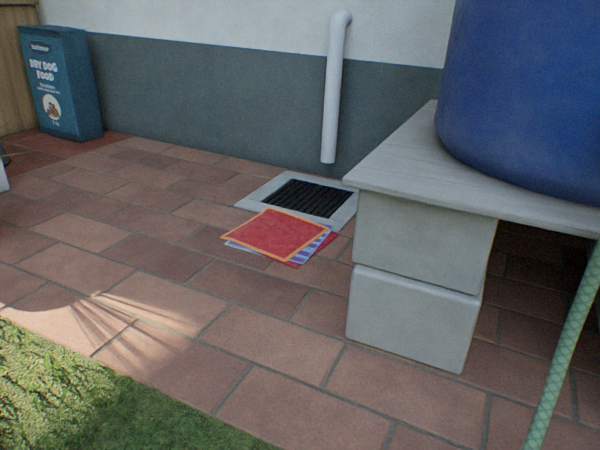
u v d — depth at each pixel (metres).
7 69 1.580
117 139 1.643
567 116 0.522
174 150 1.561
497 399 0.652
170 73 1.496
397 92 1.201
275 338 0.746
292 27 1.261
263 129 1.429
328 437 0.585
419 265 0.649
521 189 0.598
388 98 1.218
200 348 0.719
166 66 1.492
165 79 1.515
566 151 0.534
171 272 0.903
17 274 0.875
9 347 0.704
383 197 0.630
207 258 0.955
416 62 1.157
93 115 1.593
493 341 0.762
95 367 0.675
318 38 1.242
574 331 0.510
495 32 0.566
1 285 0.842
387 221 0.642
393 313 0.688
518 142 0.570
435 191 0.579
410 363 0.710
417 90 1.176
